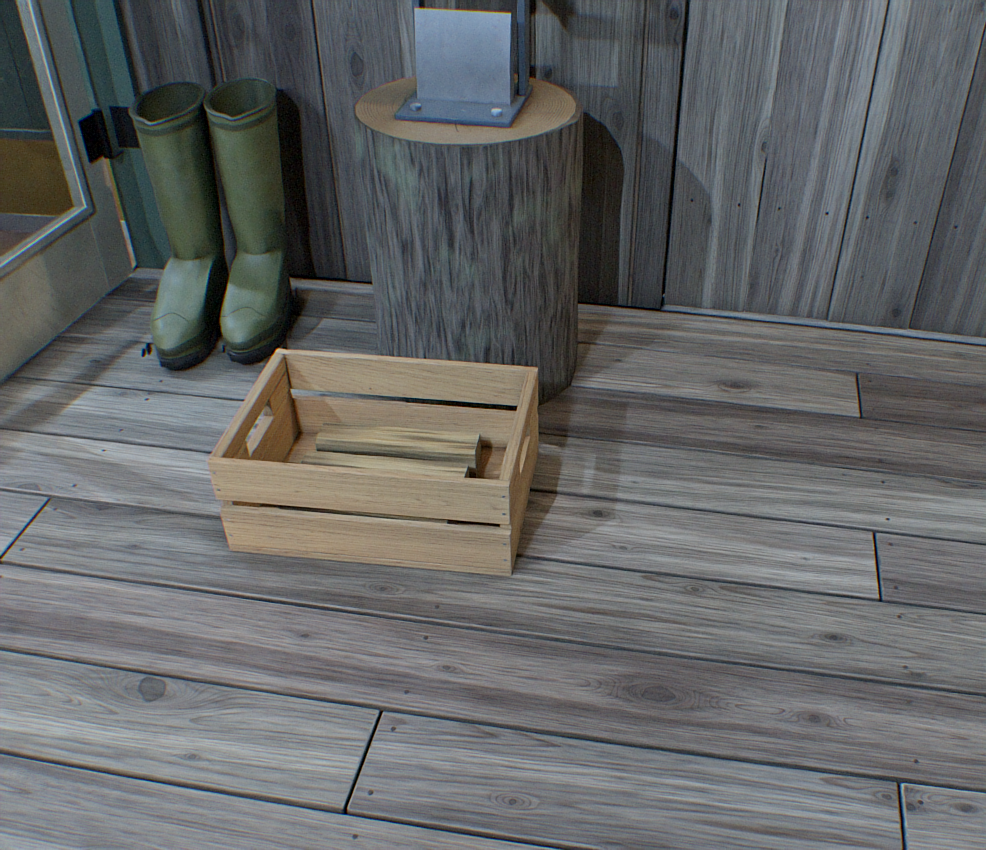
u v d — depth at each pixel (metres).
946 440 1.633
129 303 1.912
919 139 1.645
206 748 1.138
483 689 1.216
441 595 1.334
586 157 1.757
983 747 1.165
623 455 1.578
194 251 1.751
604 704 1.203
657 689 1.222
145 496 1.473
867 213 1.742
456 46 1.404
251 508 1.342
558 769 1.131
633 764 1.139
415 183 1.389
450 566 1.365
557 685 1.223
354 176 1.846
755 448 1.601
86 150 1.772
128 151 1.856
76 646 1.247
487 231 1.425
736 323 1.901
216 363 1.753
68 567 1.355
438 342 1.543
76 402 1.655
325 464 1.433
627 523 1.454
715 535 1.439
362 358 1.482
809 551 1.418
